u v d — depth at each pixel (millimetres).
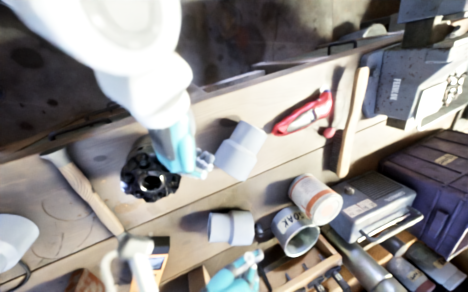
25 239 268
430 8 290
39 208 284
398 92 373
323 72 363
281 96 352
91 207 311
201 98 325
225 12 984
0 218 260
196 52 1014
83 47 68
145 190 231
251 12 1027
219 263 497
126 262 385
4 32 744
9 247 246
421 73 328
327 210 406
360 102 373
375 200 458
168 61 102
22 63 798
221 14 981
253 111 344
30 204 277
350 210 442
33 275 325
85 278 346
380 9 1303
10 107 842
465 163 471
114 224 316
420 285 505
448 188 425
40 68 824
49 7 58
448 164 482
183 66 111
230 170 289
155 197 257
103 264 108
